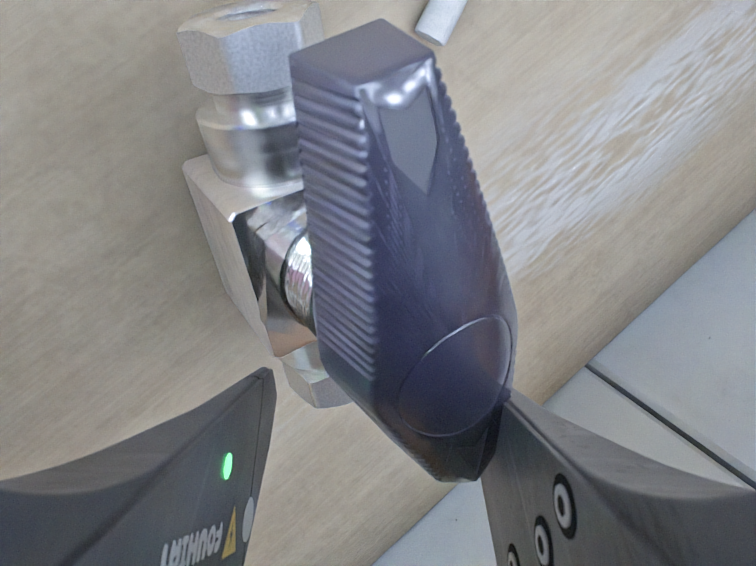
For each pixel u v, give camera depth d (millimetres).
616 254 294
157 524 74
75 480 67
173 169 161
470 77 199
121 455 80
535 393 313
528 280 266
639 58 238
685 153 285
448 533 303
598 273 293
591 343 320
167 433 90
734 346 305
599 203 268
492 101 208
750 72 282
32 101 138
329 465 252
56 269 157
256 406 123
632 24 227
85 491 59
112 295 168
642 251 305
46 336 164
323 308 97
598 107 238
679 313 329
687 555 53
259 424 126
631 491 64
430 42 181
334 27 167
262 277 123
